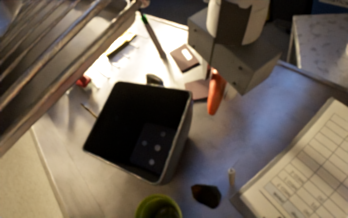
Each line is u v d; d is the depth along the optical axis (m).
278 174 0.310
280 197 0.287
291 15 1.127
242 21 0.207
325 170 0.261
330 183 0.245
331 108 0.302
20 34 0.316
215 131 0.439
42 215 0.323
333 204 0.226
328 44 0.472
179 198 0.400
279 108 0.375
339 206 0.219
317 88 0.341
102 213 0.469
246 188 0.333
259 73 0.232
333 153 0.265
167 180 0.339
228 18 0.213
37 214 0.316
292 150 0.315
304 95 0.353
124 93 0.513
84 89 0.788
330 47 0.464
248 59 0.232
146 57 0.713
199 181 0.397
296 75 0.384
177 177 0.430
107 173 0.538
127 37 0.829
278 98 0.387
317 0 0.902
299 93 0.362
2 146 0.153
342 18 0.472
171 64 0.631
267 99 0.402
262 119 0.387
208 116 0.469
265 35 1.333
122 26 0.156
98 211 0.463
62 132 0.733
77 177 0.545
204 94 0.499
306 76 0.368
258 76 0.238
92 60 0.157
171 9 2.150
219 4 0.218
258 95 0.420
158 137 0.513
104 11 0.201
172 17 2.067
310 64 0.484
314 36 0.512
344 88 0.298
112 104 0.489
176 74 0.598
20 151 0.451
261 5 0.189
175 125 0.489
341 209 0.215
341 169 0.244
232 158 0.383
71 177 0.515
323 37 0.491
